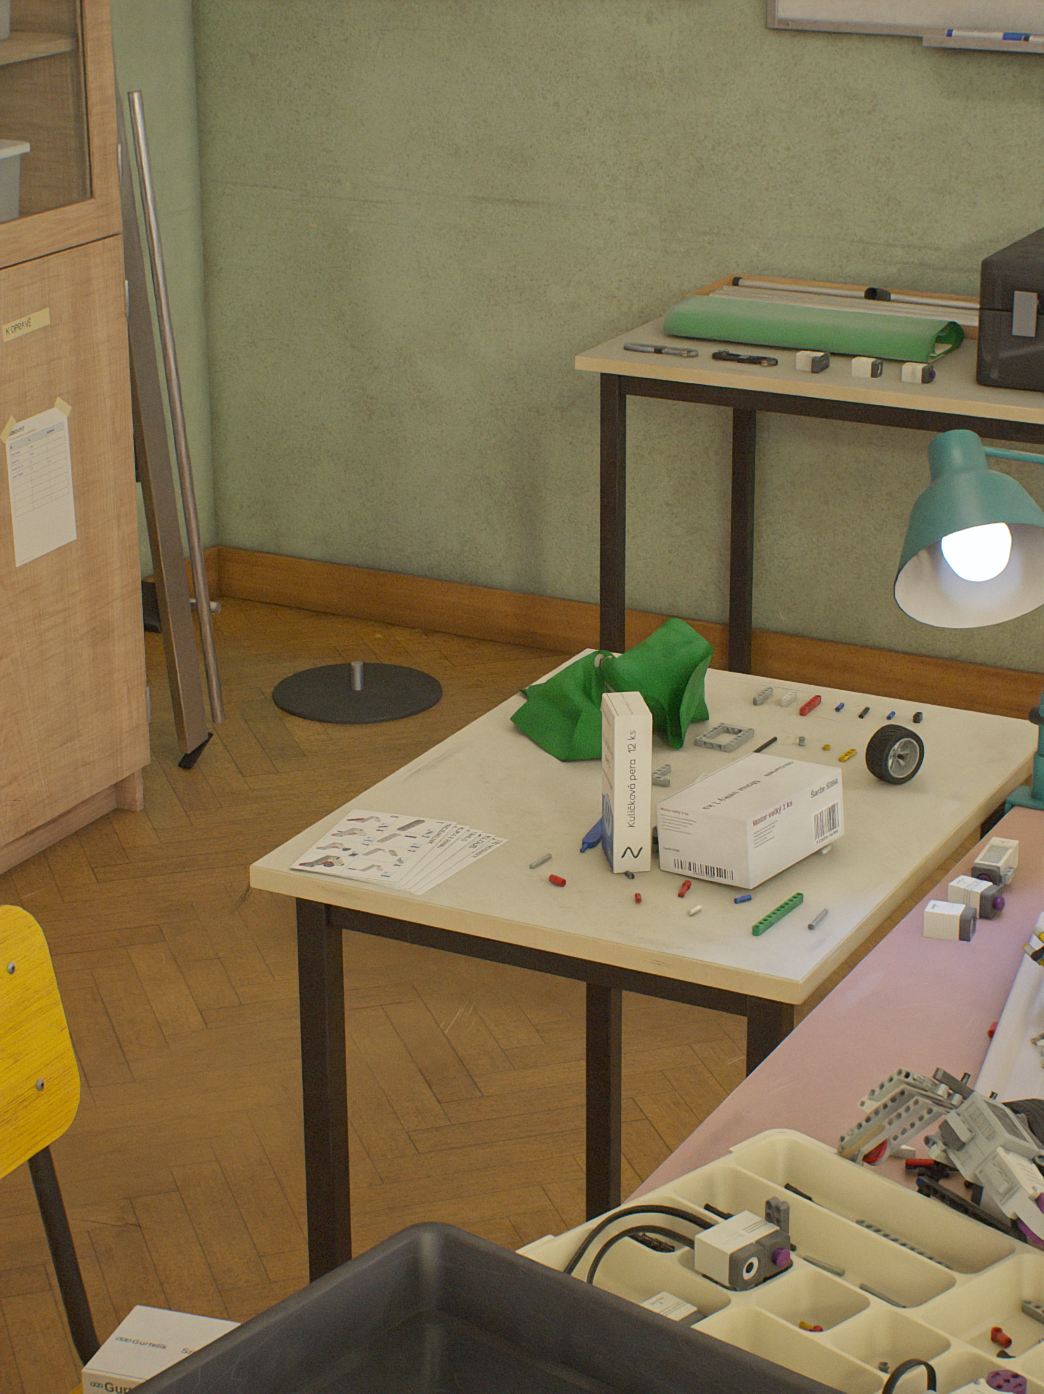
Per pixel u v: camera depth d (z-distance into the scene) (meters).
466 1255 1.748
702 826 2.600
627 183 5.091
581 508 5.333
